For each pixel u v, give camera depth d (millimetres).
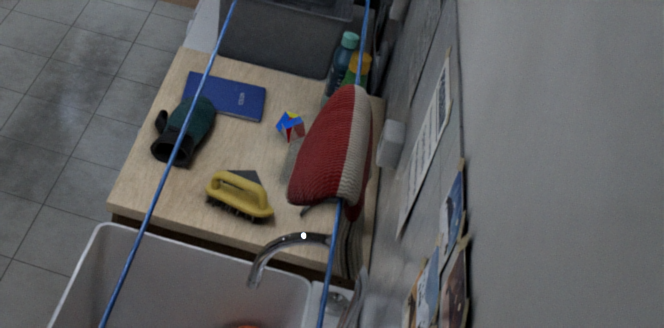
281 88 2568
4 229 3260
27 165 3573
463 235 1209
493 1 1433
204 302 2109
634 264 634
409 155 1877
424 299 1305
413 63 2159
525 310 860
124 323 2205
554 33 1026
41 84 4040
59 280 3080
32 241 3225
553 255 825
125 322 2203
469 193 1257
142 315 2179
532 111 1040
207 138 2342
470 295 1090
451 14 1794
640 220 645
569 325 729
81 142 3731
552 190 884
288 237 1619
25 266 3118
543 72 1034
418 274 1415
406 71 2290
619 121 746
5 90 3973
